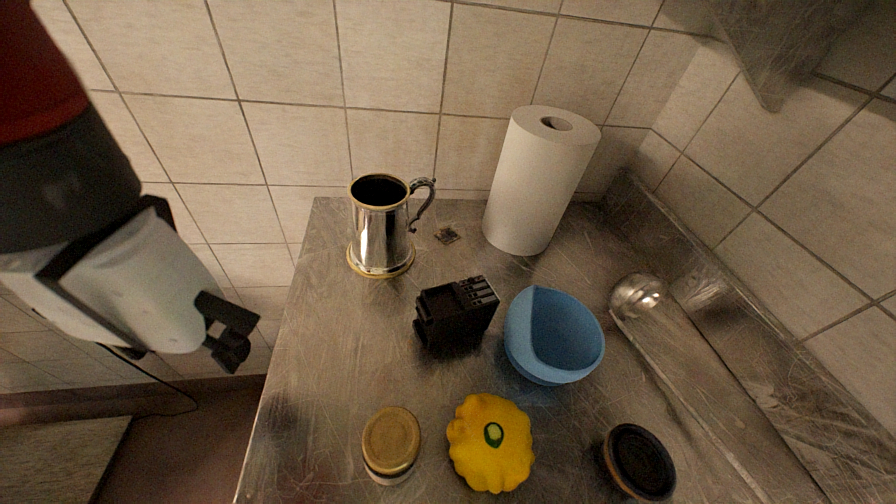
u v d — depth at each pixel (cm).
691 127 50.8
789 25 32.0
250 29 40.2
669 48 48.9
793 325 38.2
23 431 94.6
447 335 39.0
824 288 35.4
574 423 36.0
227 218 60.4
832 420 33.4
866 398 32.4
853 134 33.1
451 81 48.0
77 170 14.9
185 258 21.3
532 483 31.5
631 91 53.0
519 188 46.1
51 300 19.4
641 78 51.7
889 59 30.7
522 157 43.4
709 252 47.2
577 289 50.6
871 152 31.9
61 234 15.4
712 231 47.7
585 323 41.6
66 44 38.8
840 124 34.1
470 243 55.1
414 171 58.5
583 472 32.7
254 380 109.8
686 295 49.7
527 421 32.2
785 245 38.9
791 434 36.8
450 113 51.5
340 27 41.3
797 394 36.2
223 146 50.4
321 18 40.4
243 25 39.8
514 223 50.2
